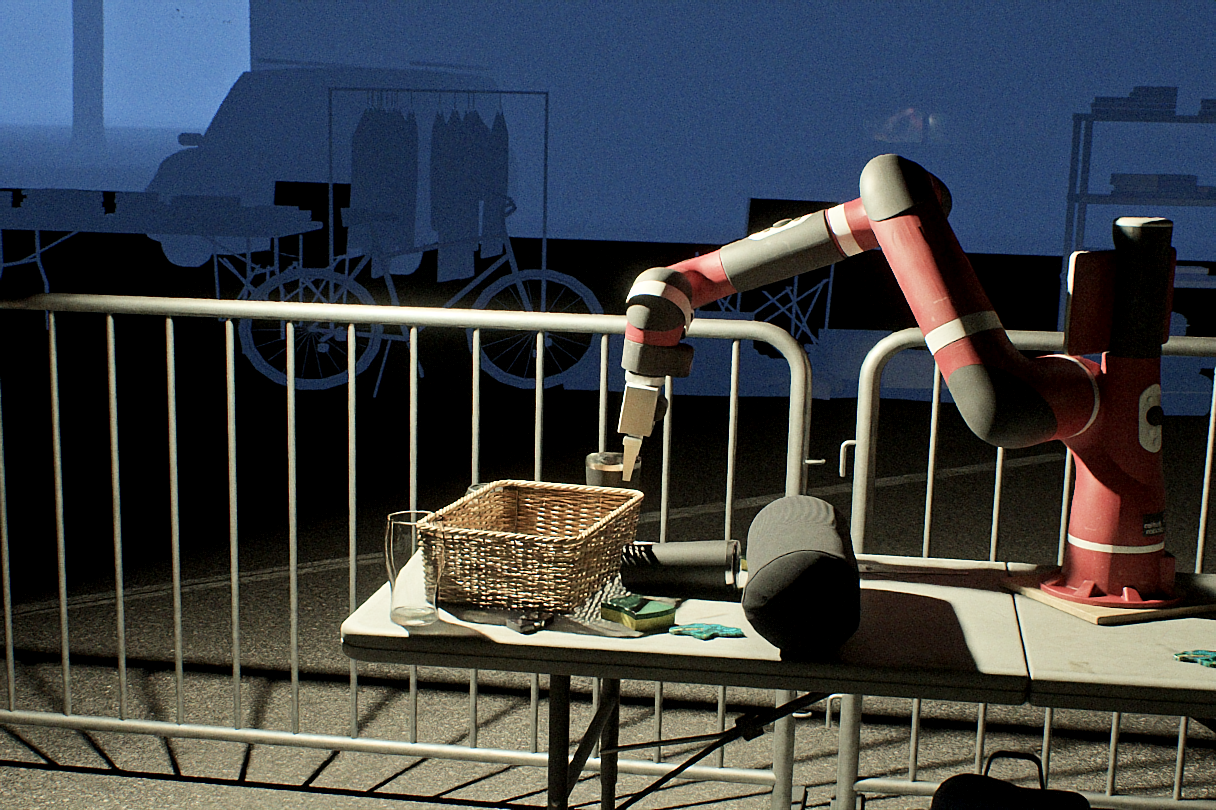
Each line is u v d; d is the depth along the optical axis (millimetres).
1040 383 2583
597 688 3535
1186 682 2348
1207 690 2336
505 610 2614
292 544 3581
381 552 5674
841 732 3471
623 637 2495
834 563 2409
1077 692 2363
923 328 2639
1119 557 2664
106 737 4007
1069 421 2625
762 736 4097
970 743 4079
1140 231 2591
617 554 2783
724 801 3712
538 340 3411
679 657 2435
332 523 6044
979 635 2538
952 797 2852
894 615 2629
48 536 5792
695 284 2920
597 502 2927
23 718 3756
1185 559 5790
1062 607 2666
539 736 4068
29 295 3560
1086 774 3903
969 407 2594
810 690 2418
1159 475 2671
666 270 2842
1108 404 2659
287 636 4778
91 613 4952
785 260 2897
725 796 3739
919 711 3446
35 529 5880
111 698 4264
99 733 4031
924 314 2627
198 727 3699
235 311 3488
